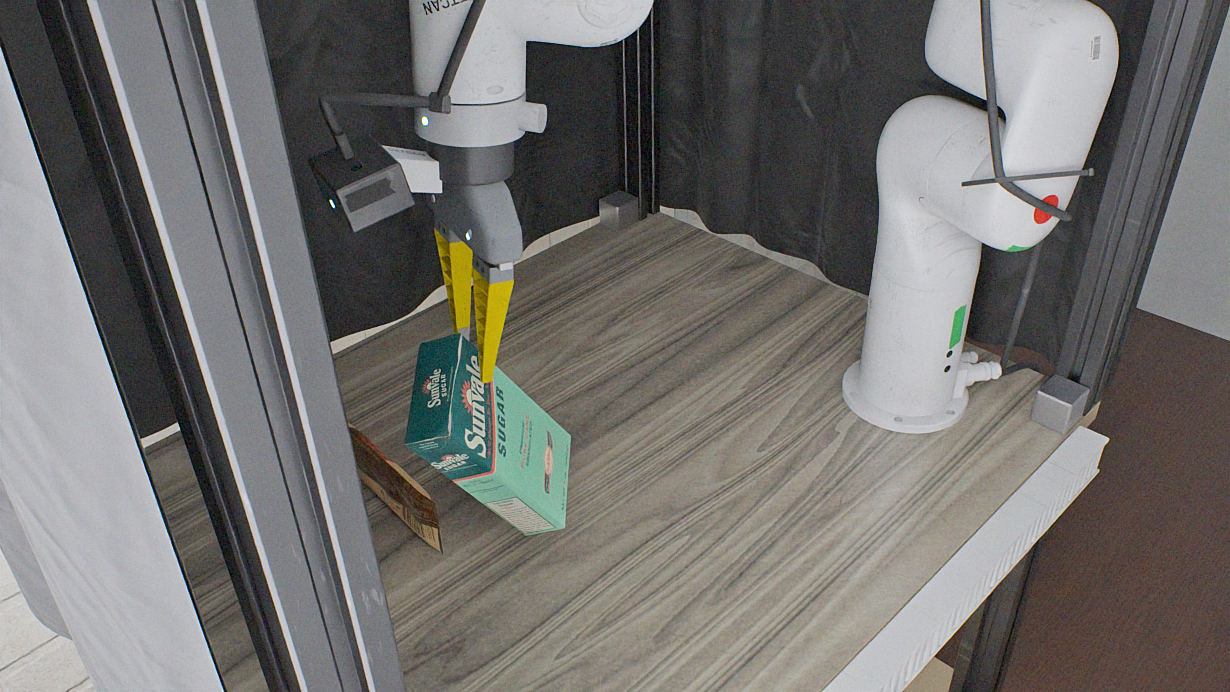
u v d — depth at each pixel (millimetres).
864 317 1195
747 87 1249
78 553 475
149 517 393
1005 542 906
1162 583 1790
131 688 553
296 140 1048
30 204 314
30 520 499
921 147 882
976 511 933
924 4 1029
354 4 1017
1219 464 2034
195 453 338
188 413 325
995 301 1115
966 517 928
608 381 1106
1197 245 2333
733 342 1160
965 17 822
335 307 1163
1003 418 1040
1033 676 1641
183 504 966
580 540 916
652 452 1011
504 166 711
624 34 675
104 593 481
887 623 839
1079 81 778
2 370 398
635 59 1273
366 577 374
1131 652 1674
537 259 1322
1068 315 1064
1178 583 1789
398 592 872
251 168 278
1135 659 1663
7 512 749
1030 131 791
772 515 936
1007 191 817
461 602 861
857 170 1164
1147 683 1625
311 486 347
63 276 326
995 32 798
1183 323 2432
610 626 837
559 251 1337
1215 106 2183
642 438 1028
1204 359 2318
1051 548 1864
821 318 1195
